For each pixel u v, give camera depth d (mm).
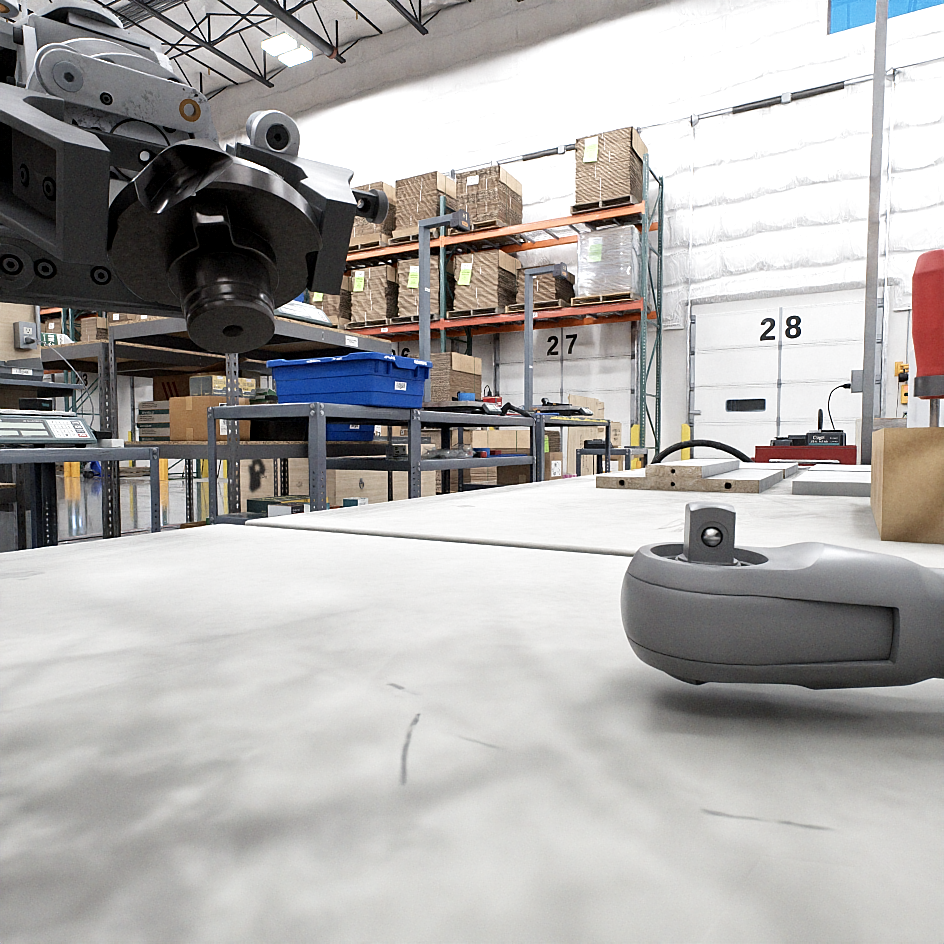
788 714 156
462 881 97
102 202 154
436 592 281
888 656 147
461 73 13632
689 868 100
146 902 93
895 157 10207
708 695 167
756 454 3173
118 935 87
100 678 181
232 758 135
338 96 15223
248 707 160
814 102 10701
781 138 10900
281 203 163
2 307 2979
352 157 15015
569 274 12008
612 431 8974
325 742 142
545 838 107
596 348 12560
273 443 3344
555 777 127
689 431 11713
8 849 106
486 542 436
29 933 88
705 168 11507
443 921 89
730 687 173
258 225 168
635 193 11047
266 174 162
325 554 377
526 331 5118
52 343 4057
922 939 86
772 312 11110
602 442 5727
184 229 163
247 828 110
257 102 16308
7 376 2721
